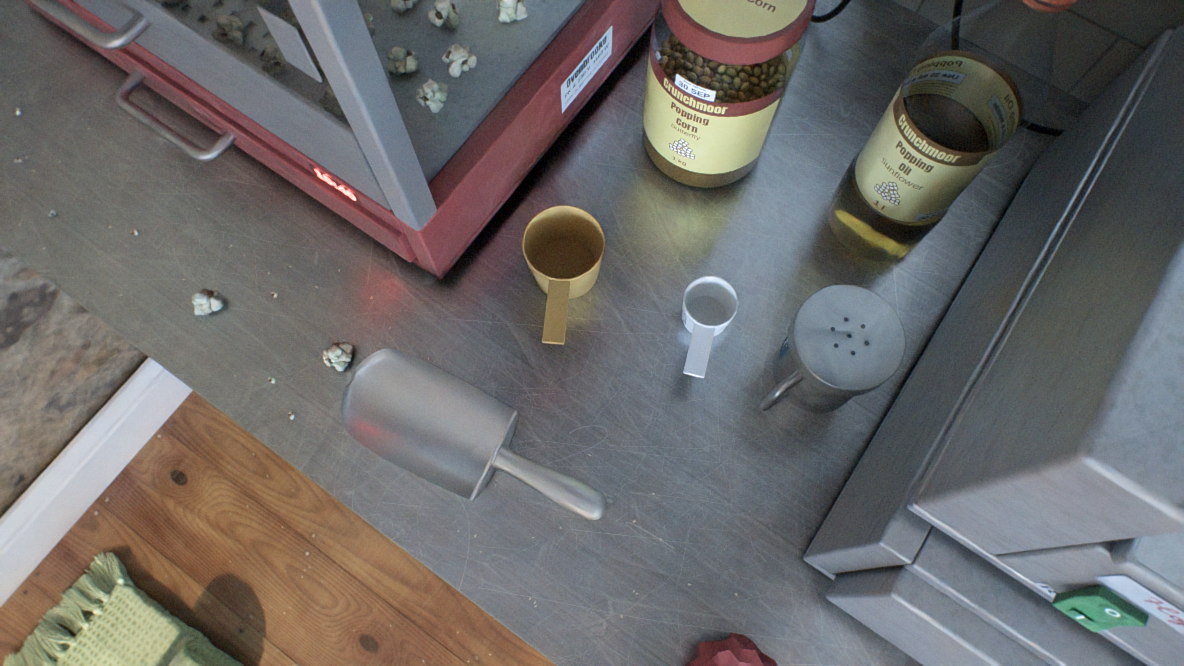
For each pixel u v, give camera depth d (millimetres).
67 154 678
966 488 346
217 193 668
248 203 665
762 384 618
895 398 616
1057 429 292
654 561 575
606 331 631
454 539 579
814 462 599
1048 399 318
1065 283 390
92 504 1487
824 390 540
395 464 570
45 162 676
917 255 654
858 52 718
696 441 604
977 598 407
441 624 1425
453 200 563
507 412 582
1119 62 653
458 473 586
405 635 1418
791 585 571
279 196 667
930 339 631
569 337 629
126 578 1424
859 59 716
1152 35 619
